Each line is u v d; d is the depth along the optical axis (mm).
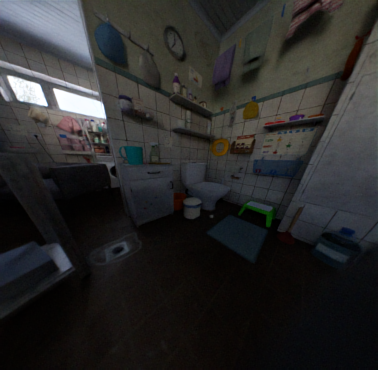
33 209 581
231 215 1292
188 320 448
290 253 791
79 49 1445
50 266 491
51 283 469
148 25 831
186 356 367
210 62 1283
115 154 951
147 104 992
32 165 360
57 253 602
